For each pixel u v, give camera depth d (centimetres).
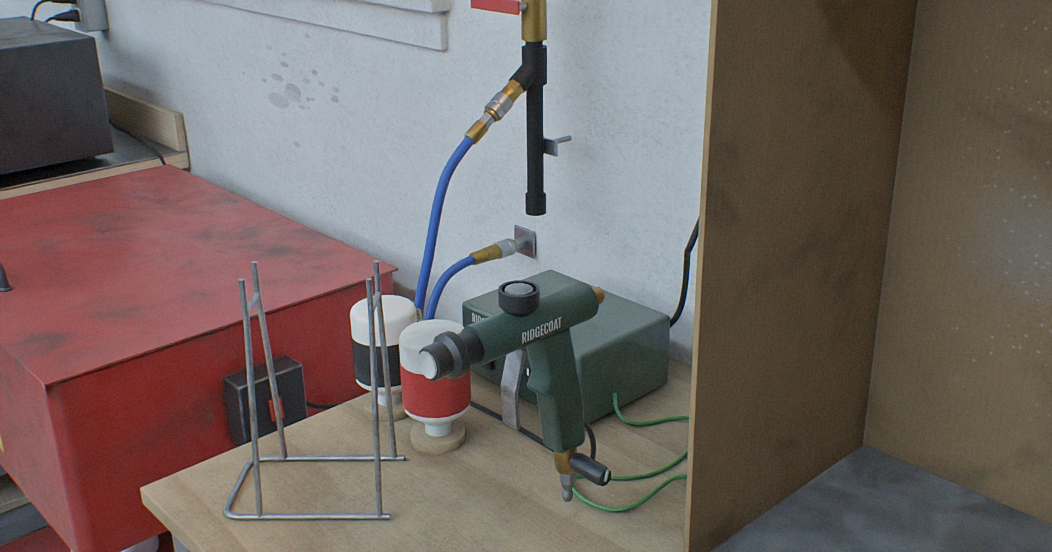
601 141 128.2
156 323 140.9
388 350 110.8
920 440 103.7
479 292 155.8
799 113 84.2
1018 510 97.8
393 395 115.4
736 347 87.2
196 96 211.1
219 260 162.1
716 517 92.3
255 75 190.3
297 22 174.5
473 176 149.4
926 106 94.2
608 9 121.7
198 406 141.1
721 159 78.6
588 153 130.4
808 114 85.1
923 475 103.2
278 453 109.4
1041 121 87.1
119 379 132.3
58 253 166.1
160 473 139.9
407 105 157.1
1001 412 96.5
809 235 90.4
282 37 179.5
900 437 105.4
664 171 121.7
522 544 94.4
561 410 90.3
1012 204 90.7
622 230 129.5
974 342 96.7
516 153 140.9
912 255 99.1
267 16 181.4
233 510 100.2
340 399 157.6
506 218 146.3
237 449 110.3
